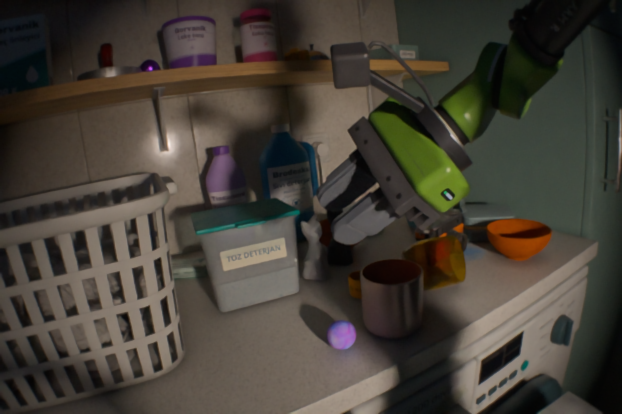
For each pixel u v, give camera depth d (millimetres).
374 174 270
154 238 630
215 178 727
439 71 870
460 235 621
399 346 408
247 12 692
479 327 439
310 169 842
